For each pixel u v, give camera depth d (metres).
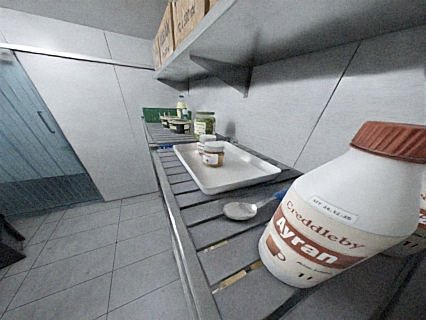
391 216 0.087
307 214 0.114
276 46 0.366
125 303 1.014
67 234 1.474
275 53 0.416
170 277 1.177
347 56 0.331
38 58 1.024
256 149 0.677
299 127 0.468
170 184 0.360
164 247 1.409
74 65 1.115
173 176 0.389
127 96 1.374
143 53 1.244
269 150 0.606
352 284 0.175
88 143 1.464
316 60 0.386
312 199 0.110
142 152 1.767
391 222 0.087
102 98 1.303
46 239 1.411
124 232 1.535
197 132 0.747
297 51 0.390
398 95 0.278
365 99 0.320
